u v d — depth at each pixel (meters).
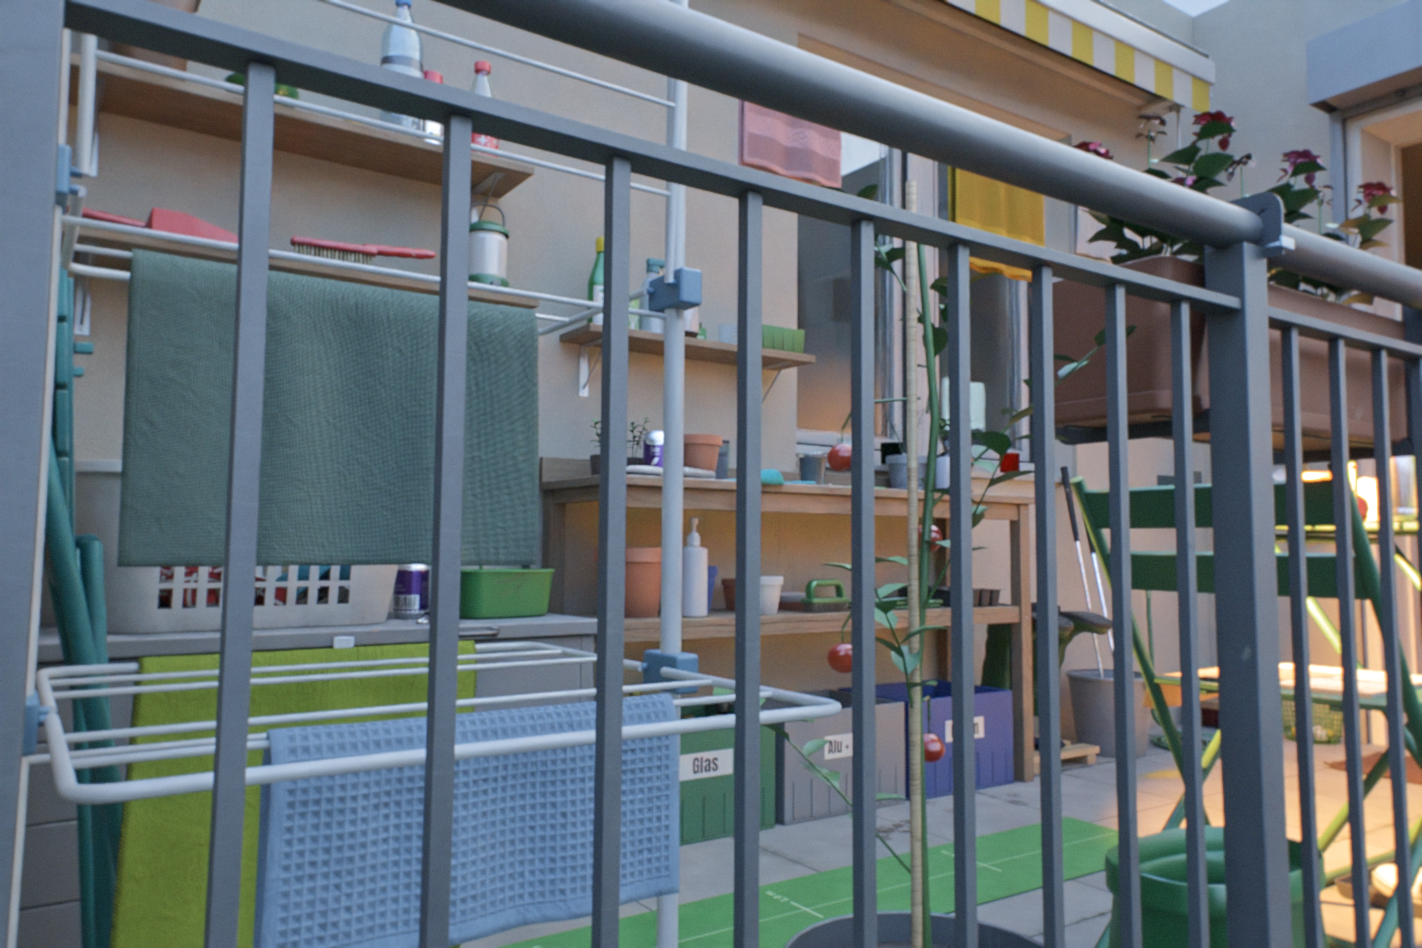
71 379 1.186
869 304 0.711
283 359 1.002
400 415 1.073
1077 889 2.001
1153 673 1.746
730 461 2.801
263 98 0.491
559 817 0.717
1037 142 0.807
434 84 0.531
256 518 0.478
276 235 2.163
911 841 0.965
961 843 0.737
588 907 0.723
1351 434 1.214
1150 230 1.104
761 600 2.500
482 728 0.695
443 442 0.531
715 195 2.825
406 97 0.528
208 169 2.096
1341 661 1.085
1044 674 0.802
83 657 1.092
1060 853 0.793
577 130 0.577
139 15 0.455
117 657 1.527
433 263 2.353
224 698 0.466
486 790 0.690
